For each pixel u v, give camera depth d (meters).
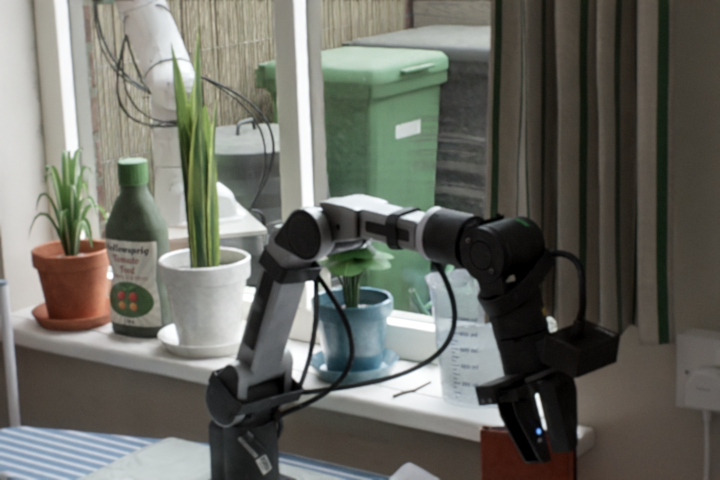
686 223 1.790
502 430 1.739
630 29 1.700
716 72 1.732
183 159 2.212
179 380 2.313
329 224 1.766
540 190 1.756
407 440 2.088
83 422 2.454
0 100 2.444
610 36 1.662
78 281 2.381
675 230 1.799
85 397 2.439
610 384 1.891
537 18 1.705
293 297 1.883
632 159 1.738
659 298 1.702
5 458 2.131
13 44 2.453
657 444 1.871
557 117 1.770
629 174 1.737
